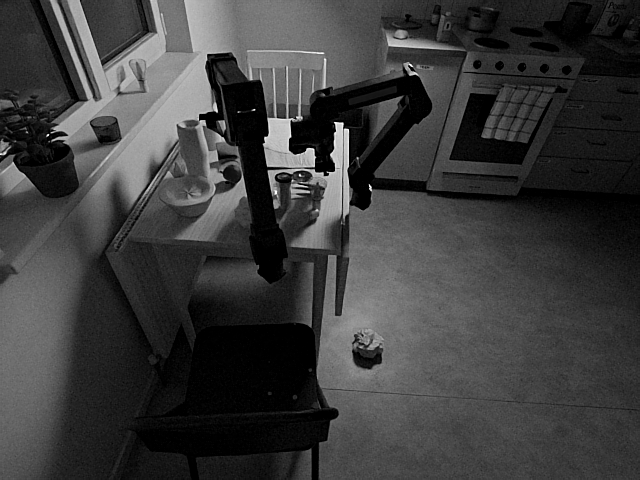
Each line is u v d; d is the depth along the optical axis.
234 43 2.374
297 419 0.664
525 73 1.962
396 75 0.934
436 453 1.367
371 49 2.473
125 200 1.207
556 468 1.347
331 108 0.960
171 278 1.225
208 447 0.734
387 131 1.022
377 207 2.417
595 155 2.289
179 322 1.546
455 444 1.392
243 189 1.241
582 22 2.151
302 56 1.854
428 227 2.295
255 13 2.365
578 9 2.108
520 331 1.770
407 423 1.440
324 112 0.959
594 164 2.331
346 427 1.419
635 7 2.237
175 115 1.549
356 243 2.162
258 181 0.850
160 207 1.154
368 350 1.583
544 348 1.708
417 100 0.943
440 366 1.620
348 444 1.376
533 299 1.916
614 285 2.011
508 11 2.283
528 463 1.355
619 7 2.138
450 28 1.957
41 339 0.879
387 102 2.130
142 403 1.397
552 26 2.321
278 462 1.323
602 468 1.354
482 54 1.910
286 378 1.068
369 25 2.378
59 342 0.941
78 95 1.169
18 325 0.809
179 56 1.657
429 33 2.113
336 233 1.103
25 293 0.822
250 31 2.436
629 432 1.451
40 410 0.891
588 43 2.109
